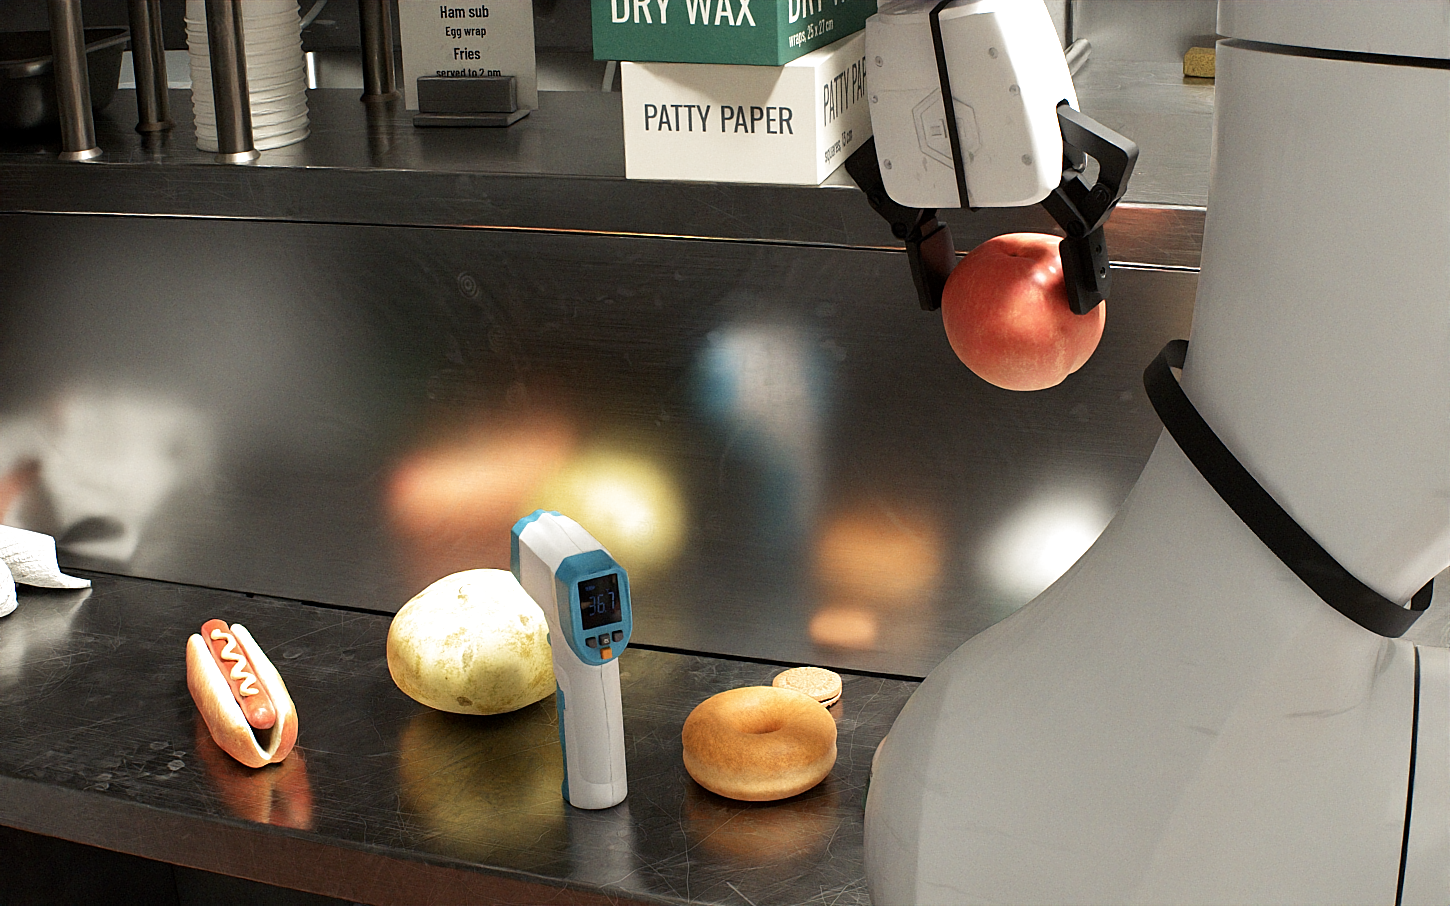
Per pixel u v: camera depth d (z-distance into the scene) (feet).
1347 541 1.243
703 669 4.320
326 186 4.272
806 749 3.748
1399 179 1.177
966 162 3.128
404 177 4.202
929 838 1.427
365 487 4.527
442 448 4.421
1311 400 1.248
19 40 5.220
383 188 4.228
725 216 4.001
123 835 3.874
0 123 4.811
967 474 4.038
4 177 4.550
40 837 4.587
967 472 4.037
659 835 3.680
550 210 4.121
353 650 4.451
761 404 4.130
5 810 3.971
